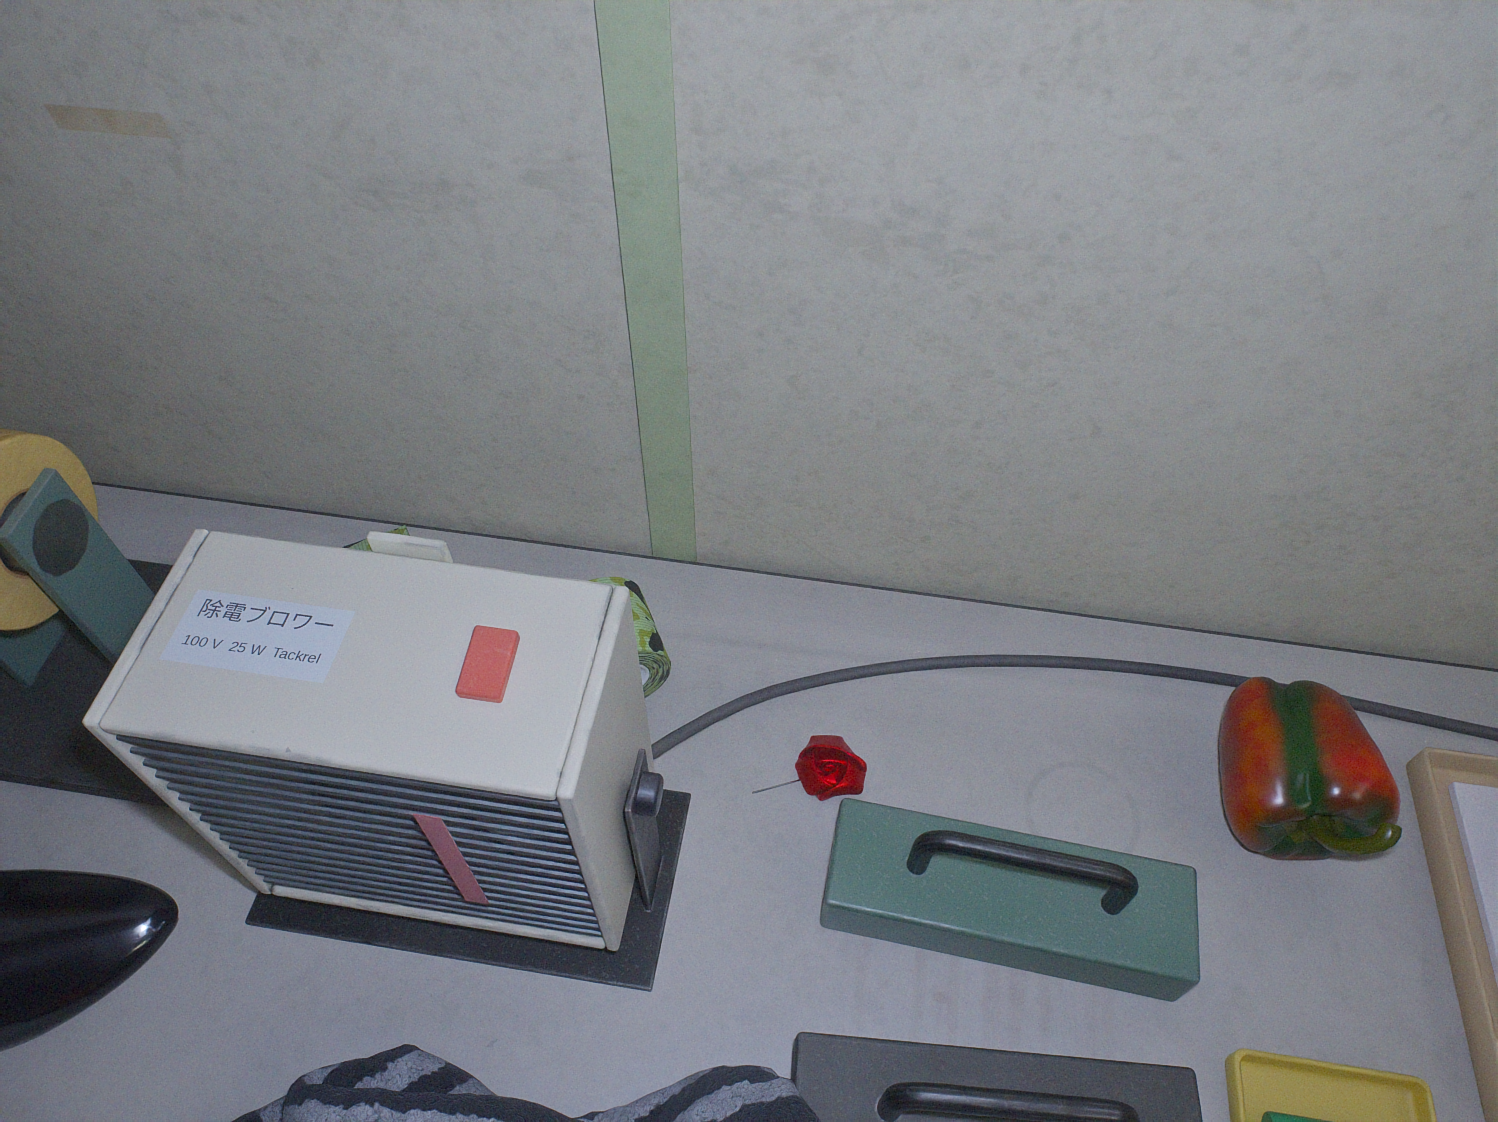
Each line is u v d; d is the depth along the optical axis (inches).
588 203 17.96
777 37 15.19
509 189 17.98
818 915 20.55
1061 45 14.67
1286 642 24.37
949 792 22.08
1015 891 19.44
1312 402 19.00
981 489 22.19
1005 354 19.20
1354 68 14.32
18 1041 18.61
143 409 24.38
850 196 17.08
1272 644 24.32
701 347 20.20
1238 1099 18.27
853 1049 17.83
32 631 22.58
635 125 16.56
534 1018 19.38
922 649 24.11
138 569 24.55
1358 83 14.46
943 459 21.64
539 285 19.58
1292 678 23.80
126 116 17.99
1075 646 24.21
